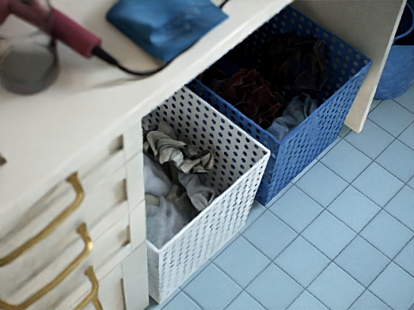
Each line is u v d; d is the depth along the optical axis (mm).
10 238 1016
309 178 1970
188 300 1770
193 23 1046
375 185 1965
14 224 1016
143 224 1321
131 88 996
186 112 1790
